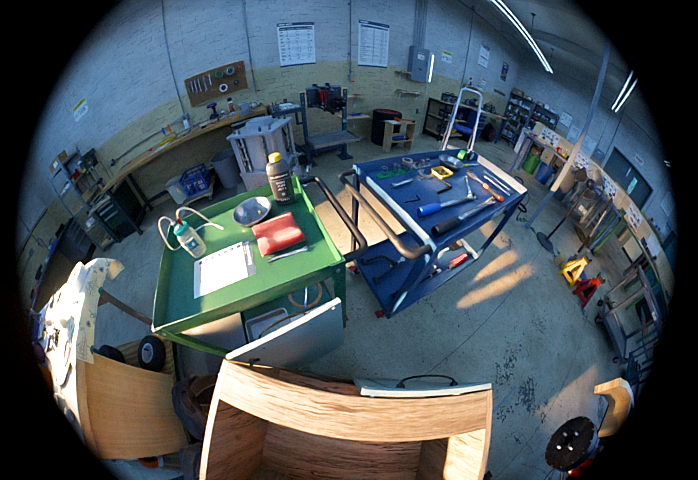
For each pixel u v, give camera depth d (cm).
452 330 105.8
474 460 15.2
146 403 34.7
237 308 39.0
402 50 204.3
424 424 22.4
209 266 47.8
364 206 60.2
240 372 28.7
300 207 64.3
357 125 291.4
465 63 245.5
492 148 355.1
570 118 214.3
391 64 221.4
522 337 93.1
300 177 166.5
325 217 175.1
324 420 24.0
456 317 111.5
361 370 93.3
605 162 154.2
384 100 271.8
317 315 38.5
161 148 123.5
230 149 203.8
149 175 171.0
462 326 106.8
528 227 165.3
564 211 204.8
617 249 136.6
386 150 273.6
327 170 233.2
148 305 105.8
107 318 83.1
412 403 25.6
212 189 197.1
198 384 49.9
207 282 44.3
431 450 30.8
